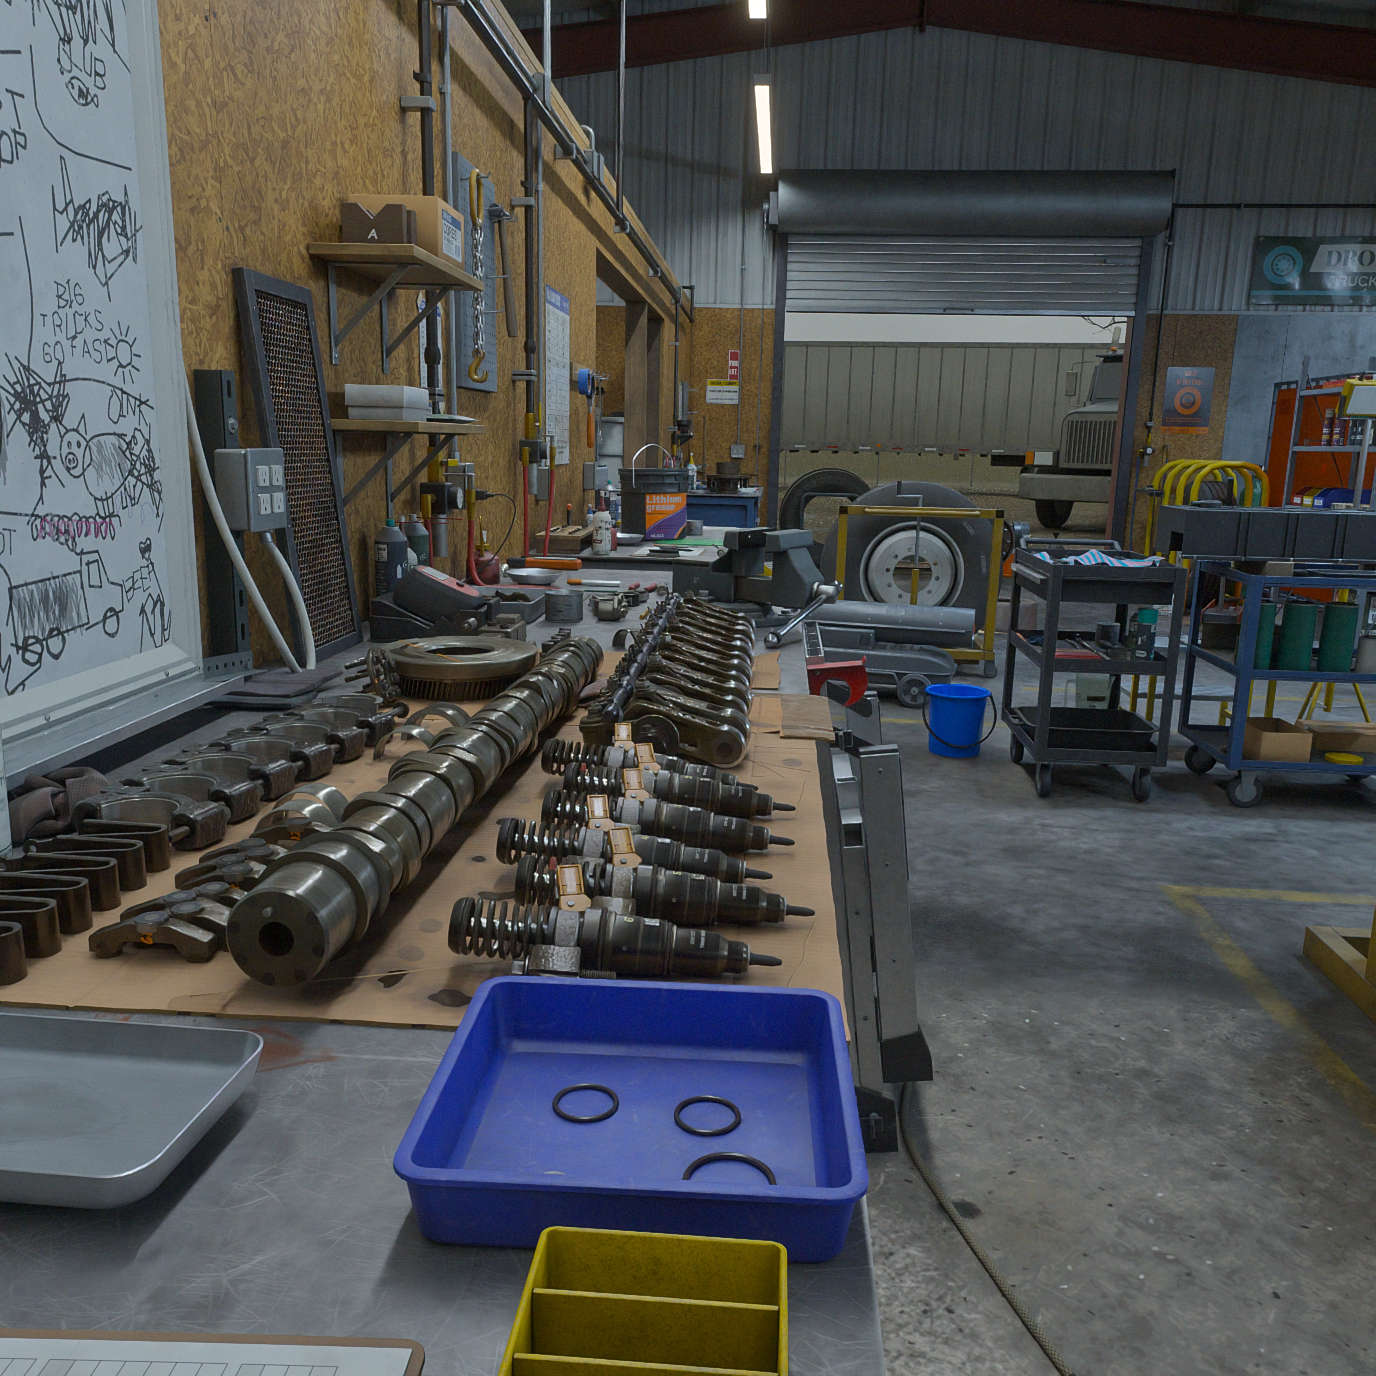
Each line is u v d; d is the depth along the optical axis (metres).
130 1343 0.492
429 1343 0.502
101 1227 0.570
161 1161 0.571
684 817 1.079
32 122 1.245
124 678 1.436
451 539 3.049
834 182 9.737
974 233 10.008
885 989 2.065
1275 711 5.998
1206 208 9.996
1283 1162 2.184
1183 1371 1.686
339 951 0.829
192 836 1.061
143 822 1.110
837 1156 0.595
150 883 0.988
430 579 2.159
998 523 6.473
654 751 1.312
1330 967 2.941
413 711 1.621
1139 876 3.621
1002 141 10.022
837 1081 0.633
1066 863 3.717
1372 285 10.013
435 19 2.761
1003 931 3.182
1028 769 4.801
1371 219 9.941
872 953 2.523
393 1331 0.508
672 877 0.915
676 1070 0.714
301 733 1.401
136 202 1.443
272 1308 0.520
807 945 0.896
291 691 1.663
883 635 5.989
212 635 1.767
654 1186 0.537
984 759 4.933
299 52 2.015
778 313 10.336
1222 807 4.350
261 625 1.943
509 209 3.547
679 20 9.919
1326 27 9.568
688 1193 0.535
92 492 1.372
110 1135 0.623
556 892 0.861
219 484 1.673
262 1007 0.780
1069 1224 1.990
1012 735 4.902
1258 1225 2.005
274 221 1.939
